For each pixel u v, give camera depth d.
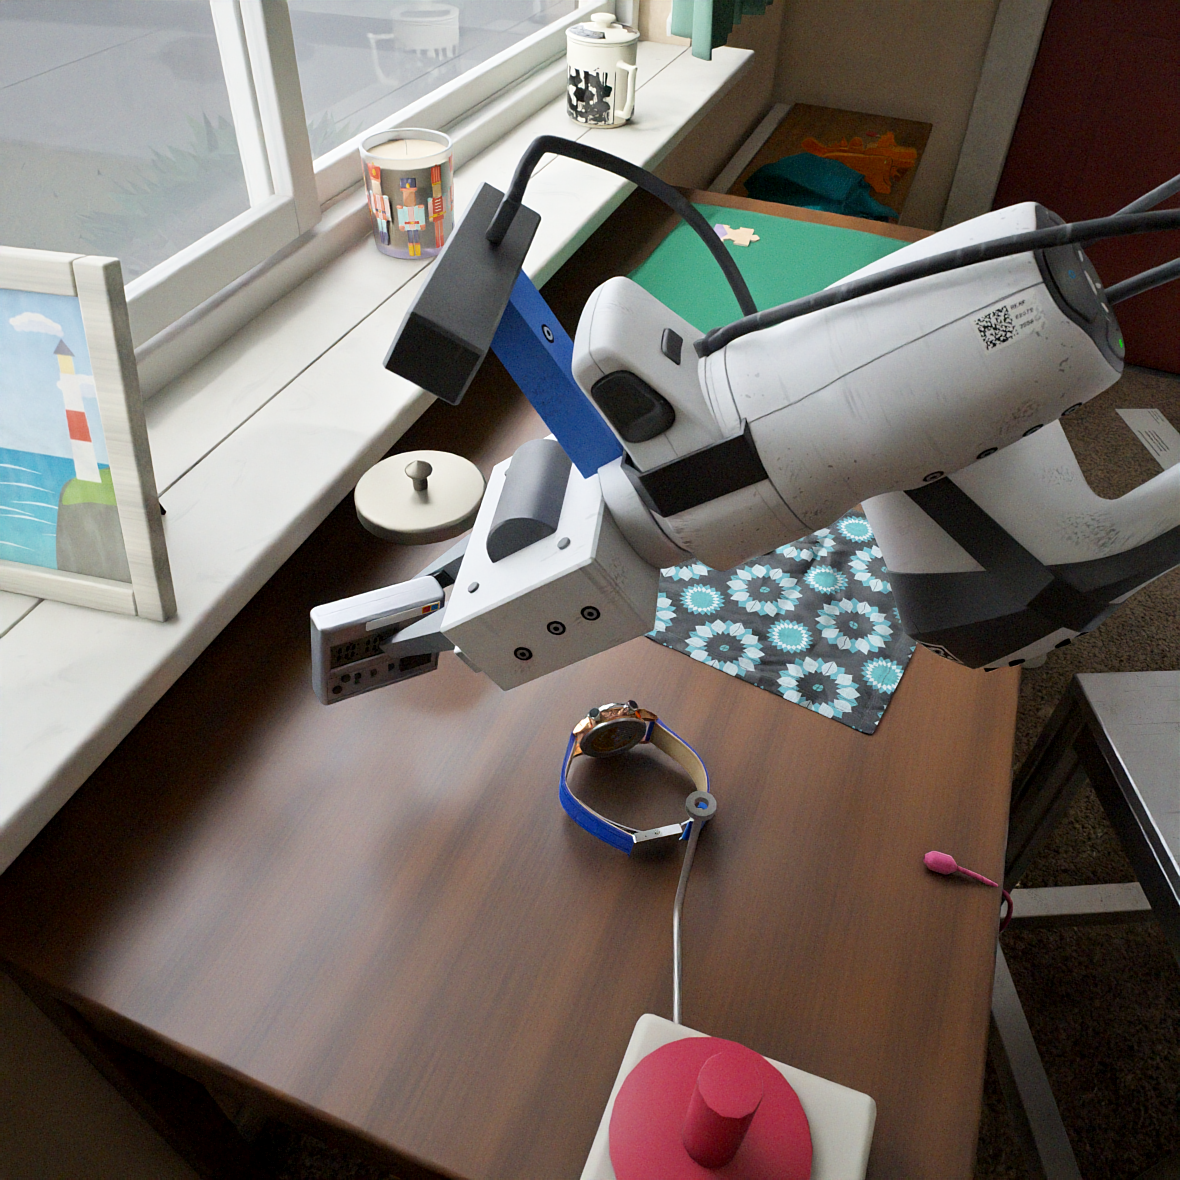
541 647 0.418
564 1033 0.464
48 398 0.489
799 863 0.535
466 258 0.356
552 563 0.396
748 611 0.678
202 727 0.594
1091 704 0.808
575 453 0.408
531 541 0.418
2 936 0.491
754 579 0.702
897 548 0.435
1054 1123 0.916
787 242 1.127
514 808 0.557
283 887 0.517
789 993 0.481
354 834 0.542
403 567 0.704
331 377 0.737
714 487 0.372
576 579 0.388
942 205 2.169
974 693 0.628
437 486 0.622
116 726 0.502
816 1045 0.462
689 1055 0.408
